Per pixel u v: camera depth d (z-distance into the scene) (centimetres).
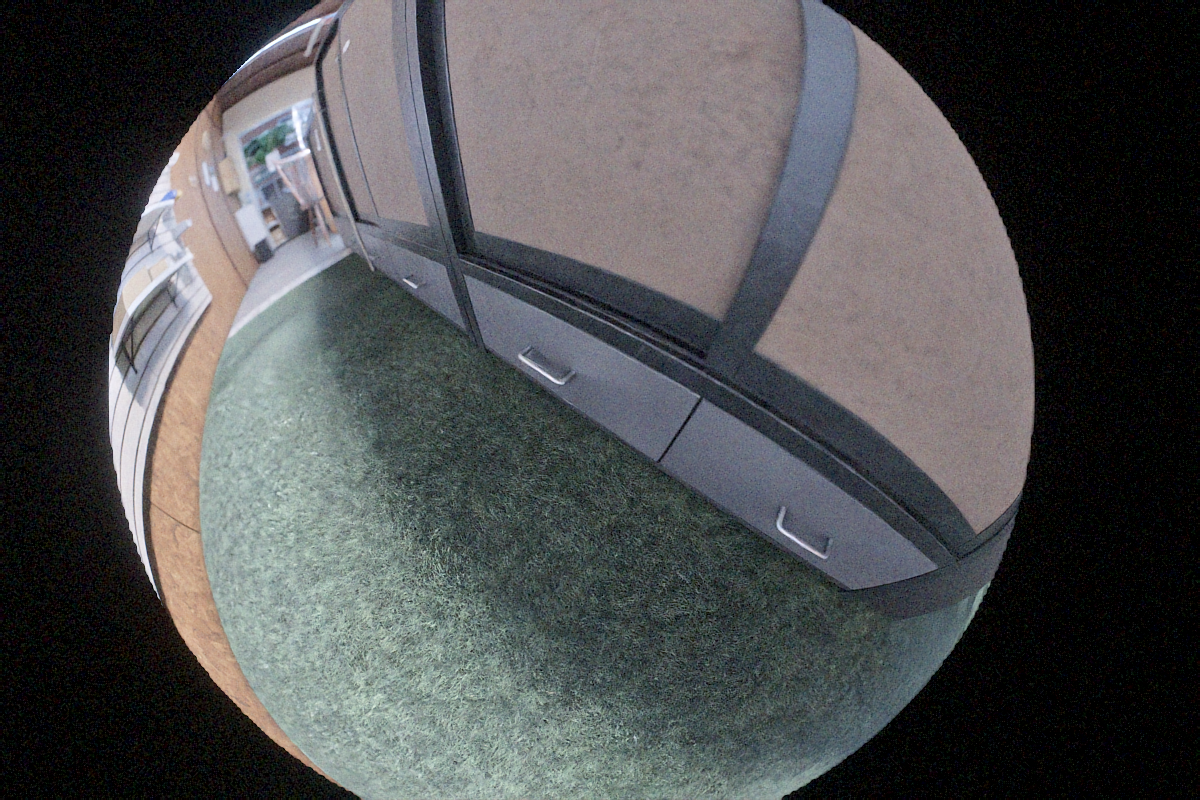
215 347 68.5
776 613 27.2
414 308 78.7
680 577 33.5
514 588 33.0
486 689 22.5
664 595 31.9
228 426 46.3
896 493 13.7
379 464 44.9
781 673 20.0
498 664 24.9
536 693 22.2
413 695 19.8
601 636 28.1
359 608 27.5
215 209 75.8
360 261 116.5
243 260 141.1
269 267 168.6
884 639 15.1
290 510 35.9
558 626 29.1
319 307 86.4
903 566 13.9
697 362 24.6
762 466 26.0
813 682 16.3
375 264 96.6
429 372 60.0
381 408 53.6
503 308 43.6
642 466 45.9
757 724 14.5
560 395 49.8
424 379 59.0
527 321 41.1
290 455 43.0
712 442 29.8
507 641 27.8
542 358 45.5
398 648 24.6
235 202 130.2
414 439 48.5
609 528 39.1
